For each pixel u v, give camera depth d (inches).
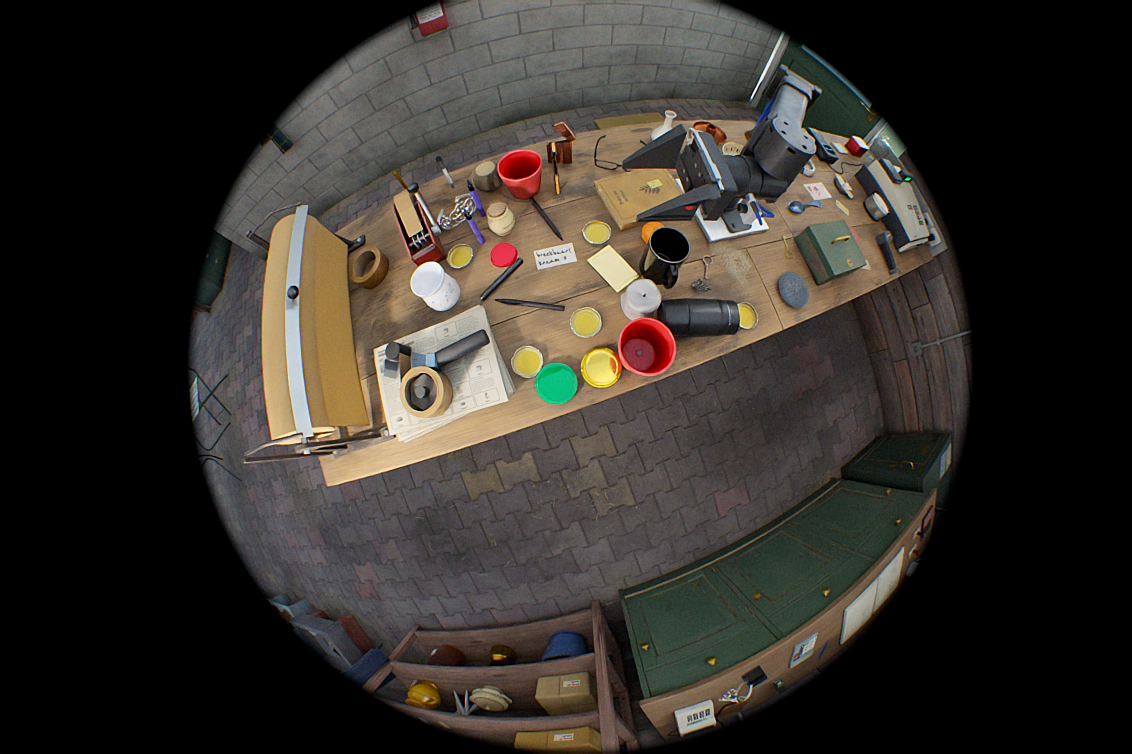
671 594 47.23
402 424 23.58
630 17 40.42
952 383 32.08
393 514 57.69
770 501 58.30
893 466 41.70
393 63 35.66
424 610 53.71
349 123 45.74
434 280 24.11
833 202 29.27
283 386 15.01
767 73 58.23
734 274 27.19
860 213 29.33
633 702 31.68
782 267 27.44
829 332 64.02
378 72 35.87
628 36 47.69
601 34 46.28
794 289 26.14
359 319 26.42
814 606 25.60
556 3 33.34
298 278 17.00
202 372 61.15
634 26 43.89
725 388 61.99
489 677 35.01
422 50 36.07
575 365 25.86
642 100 74.84
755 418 61.27
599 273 26.70
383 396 23.89
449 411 23.78
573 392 25.06
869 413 60.98
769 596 34.18
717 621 34.28
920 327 41.44
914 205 23.98
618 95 71.30
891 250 28.67
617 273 26.67
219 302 65.84
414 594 54.41
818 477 58.85
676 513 58.26
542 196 28.23
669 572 56.13
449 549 56.65
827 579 29.23
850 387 62.08
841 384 62.14
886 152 28.45
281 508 55.84
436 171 69.97
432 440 24.88
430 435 24.94
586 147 29.31
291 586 51.09
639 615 43.88
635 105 74.27
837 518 42.52
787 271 27.39
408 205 23.38
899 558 21.92
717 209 12.68
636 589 53.93
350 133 49.03
